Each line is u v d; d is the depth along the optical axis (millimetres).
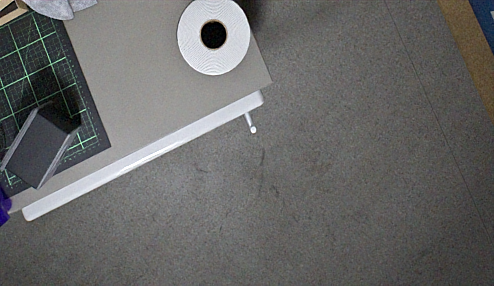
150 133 919
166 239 1770
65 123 868
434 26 1832
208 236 1770
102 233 1773
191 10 718
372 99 1810
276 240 1768
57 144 829
